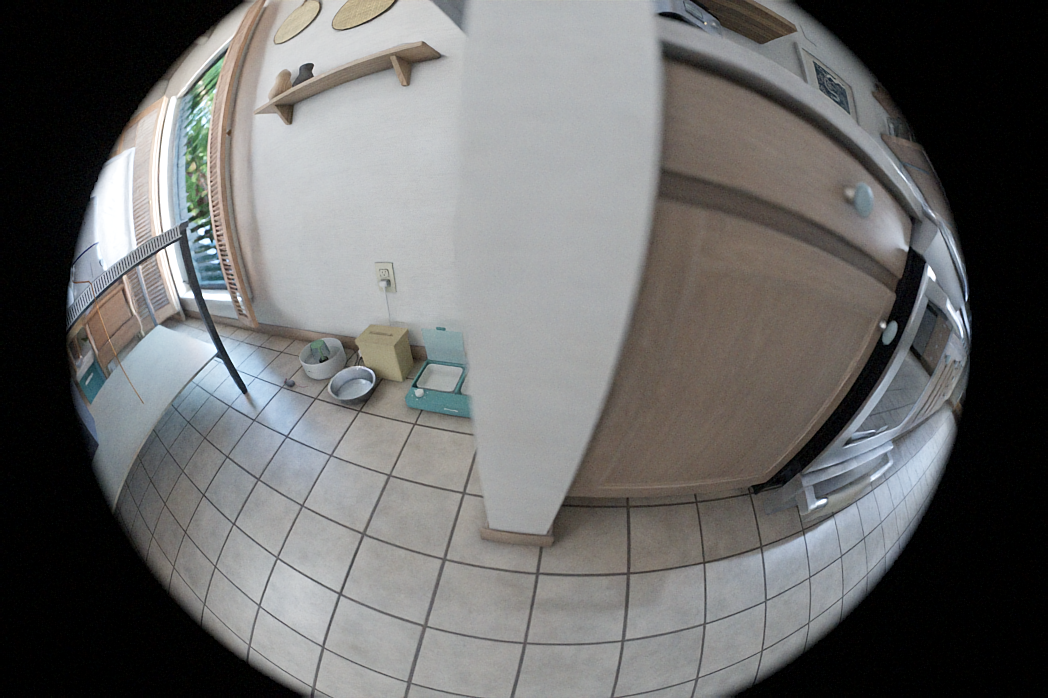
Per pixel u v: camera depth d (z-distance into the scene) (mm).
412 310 1007
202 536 263
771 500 460
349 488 610
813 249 205
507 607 382
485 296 211
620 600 381
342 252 906
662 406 373
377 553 464
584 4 76
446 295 955
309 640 166
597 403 257
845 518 319
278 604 225
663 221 235
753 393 341
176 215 905
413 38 448
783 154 159
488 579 446
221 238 765
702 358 320
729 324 288
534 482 359
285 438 704
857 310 225
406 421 847
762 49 276
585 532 557
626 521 575
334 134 652
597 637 296
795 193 179
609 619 338
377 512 566
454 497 637
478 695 140
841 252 205
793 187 176
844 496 293
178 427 552
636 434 413
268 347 1107
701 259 248
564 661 242
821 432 373
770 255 226
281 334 1184
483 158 156
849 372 281
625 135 135
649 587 399
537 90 125
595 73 113
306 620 222
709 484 489
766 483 510
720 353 312
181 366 585
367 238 867
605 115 130
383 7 329
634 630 297
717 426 387
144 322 842
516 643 294
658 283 270
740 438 402
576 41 99
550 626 335
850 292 212
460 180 165
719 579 364
